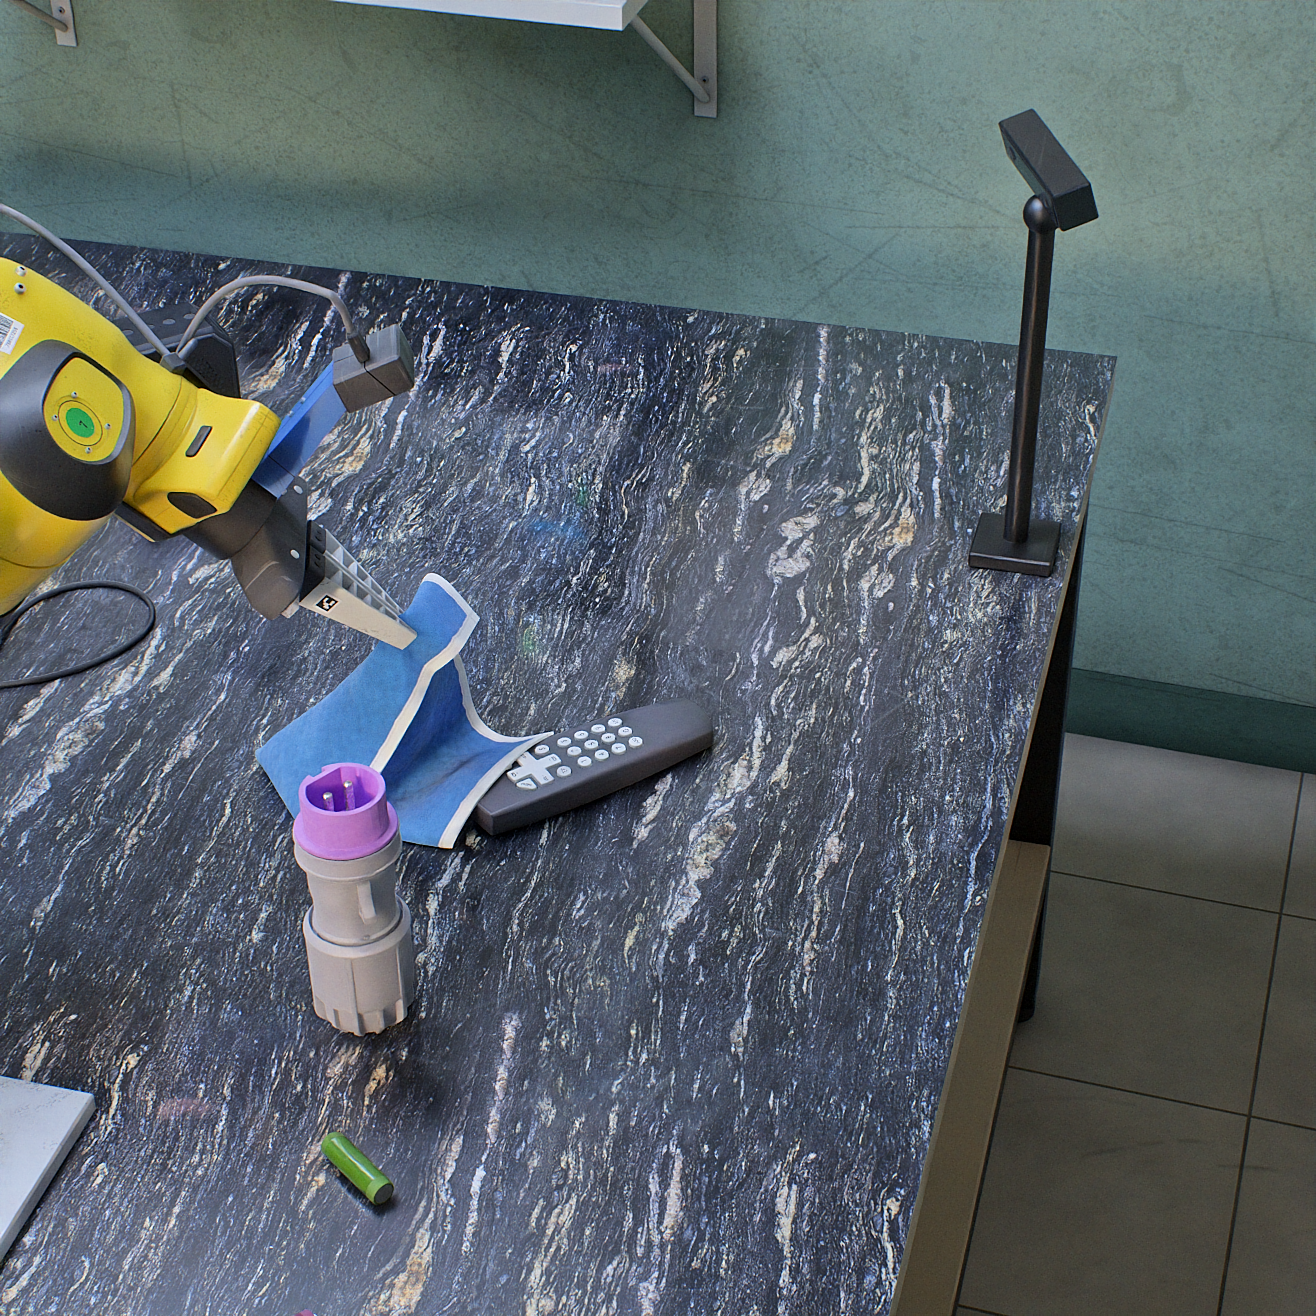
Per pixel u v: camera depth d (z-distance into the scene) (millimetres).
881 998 1407
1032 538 1782
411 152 2632
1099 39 2335
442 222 2669
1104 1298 2134
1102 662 2733
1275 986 2452
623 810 1550
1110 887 2578
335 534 1821
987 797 1556
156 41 2649
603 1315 1223
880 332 2070
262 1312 1227
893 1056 1368
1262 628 2646
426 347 2059
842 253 2544
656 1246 1259
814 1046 1376
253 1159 1311
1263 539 2584
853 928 1456
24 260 2203
